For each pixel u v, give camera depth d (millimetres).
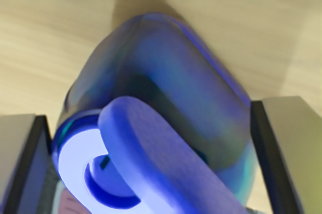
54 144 88
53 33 127
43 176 85
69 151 85
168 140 74
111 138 64
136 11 119
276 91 121
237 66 120
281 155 76
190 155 78
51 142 92
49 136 91
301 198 66
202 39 119
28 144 83
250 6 112
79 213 1104
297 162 73
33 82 135
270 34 114
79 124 86
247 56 118
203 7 115
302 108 85
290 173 71
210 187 75
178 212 63
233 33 116
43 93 136
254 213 1253
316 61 115
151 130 70
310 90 119
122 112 67
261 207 137
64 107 91
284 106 86
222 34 117
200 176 75
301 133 79
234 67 120
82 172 87
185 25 112
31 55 131
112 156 63
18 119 89
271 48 116
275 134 79
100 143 83
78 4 121
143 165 62
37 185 81
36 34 128
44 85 134
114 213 90
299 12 111
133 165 62
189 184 69
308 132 79
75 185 89
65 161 87
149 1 117
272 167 74
